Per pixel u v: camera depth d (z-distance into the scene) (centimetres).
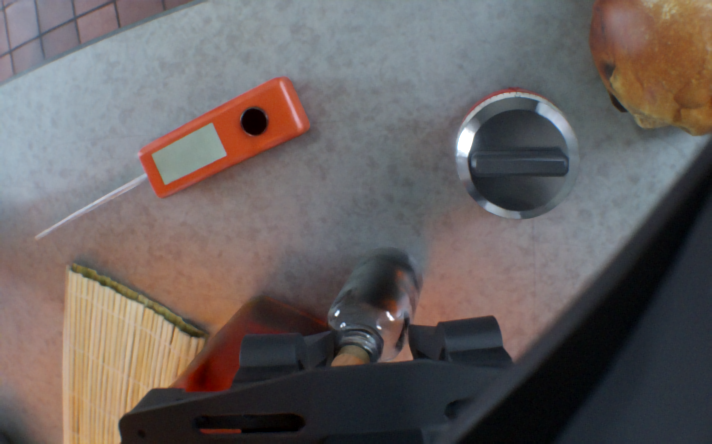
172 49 31.2
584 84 27.0
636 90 22.8
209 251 34.7
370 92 29.6
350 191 31.5
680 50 20.1
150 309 36.5
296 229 33.0
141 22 31.3
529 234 30.1
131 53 31.8
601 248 29.4
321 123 30.7
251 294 35.0
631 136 27.2
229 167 31.3
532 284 30.9
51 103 34.2
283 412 14.7
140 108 32.8
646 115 23.5
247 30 30.0
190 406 14.7
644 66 21.6
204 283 35.6
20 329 41.7
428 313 32.8
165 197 32.8
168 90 32.1
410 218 31.3
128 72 32.3
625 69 22.7
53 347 41.2
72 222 36.7
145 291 36.9
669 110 22.5
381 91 29.5
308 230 32.8
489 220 30.3
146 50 31.6
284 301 34.6
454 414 16.2
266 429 16.7
